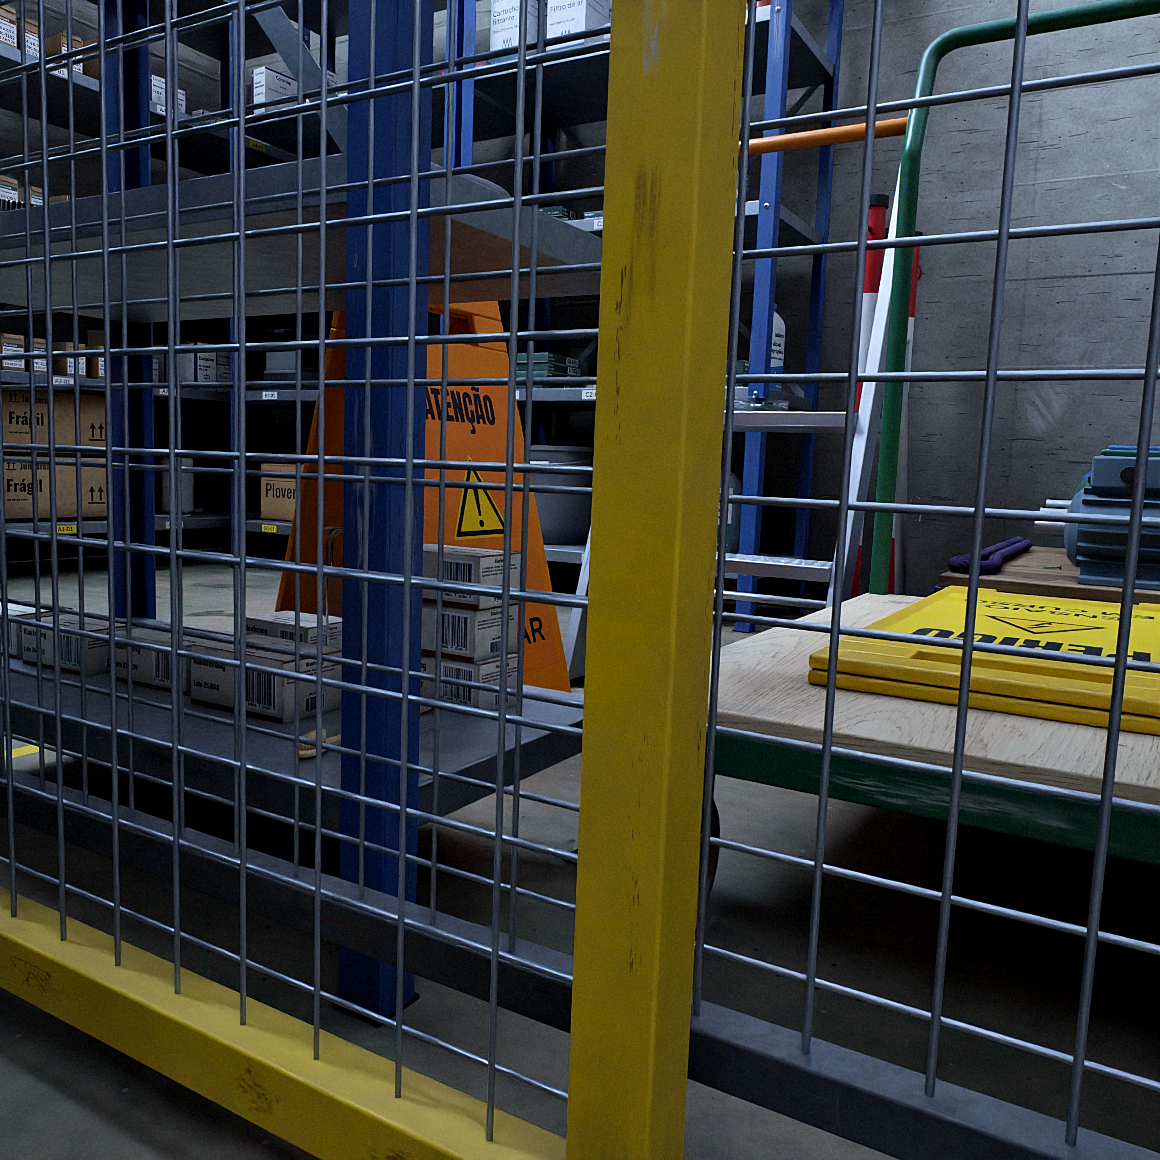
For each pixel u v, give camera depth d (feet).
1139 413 7.210
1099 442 7.357
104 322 1.620
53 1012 1.783
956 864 3.066
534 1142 1.339
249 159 10.541
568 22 7.816
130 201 2.287
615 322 1.086
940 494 7.968
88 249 2.517
